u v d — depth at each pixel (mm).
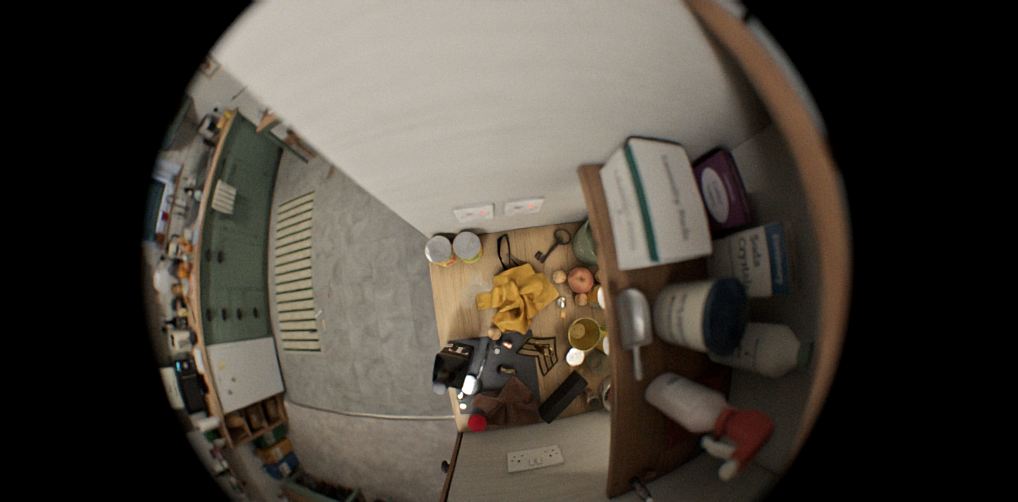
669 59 126
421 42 118
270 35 52
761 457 140
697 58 112
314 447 1436
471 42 127
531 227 754
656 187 246
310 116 151
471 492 380
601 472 376
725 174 248
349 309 1612
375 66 128
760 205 236
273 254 1663
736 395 282
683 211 243
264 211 1589
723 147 266
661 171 249
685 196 245
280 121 1108
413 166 299
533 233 750
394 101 174
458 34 117
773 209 206
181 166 604
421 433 1501
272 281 1632
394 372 1560
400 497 1395
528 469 445
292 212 1705
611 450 309
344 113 167
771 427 83
